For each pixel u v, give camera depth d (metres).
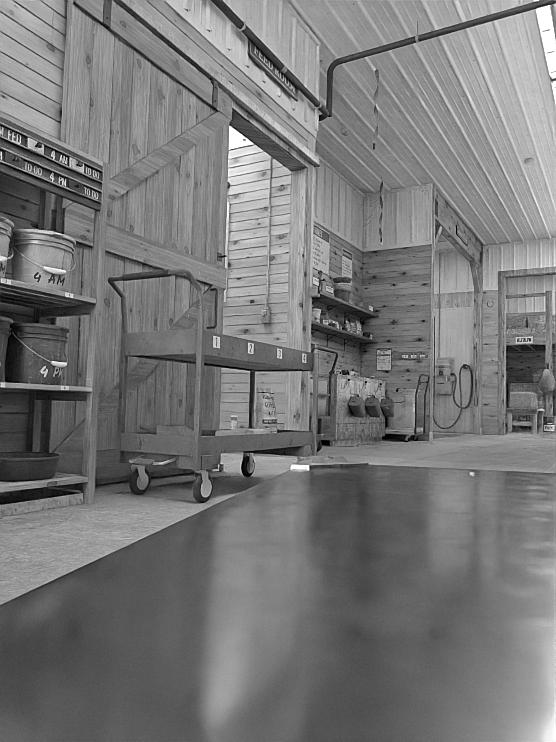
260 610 0.204
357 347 8.765
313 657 0.167
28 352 2.347
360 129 6.955
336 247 8.145
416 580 0.245
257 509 0.404
